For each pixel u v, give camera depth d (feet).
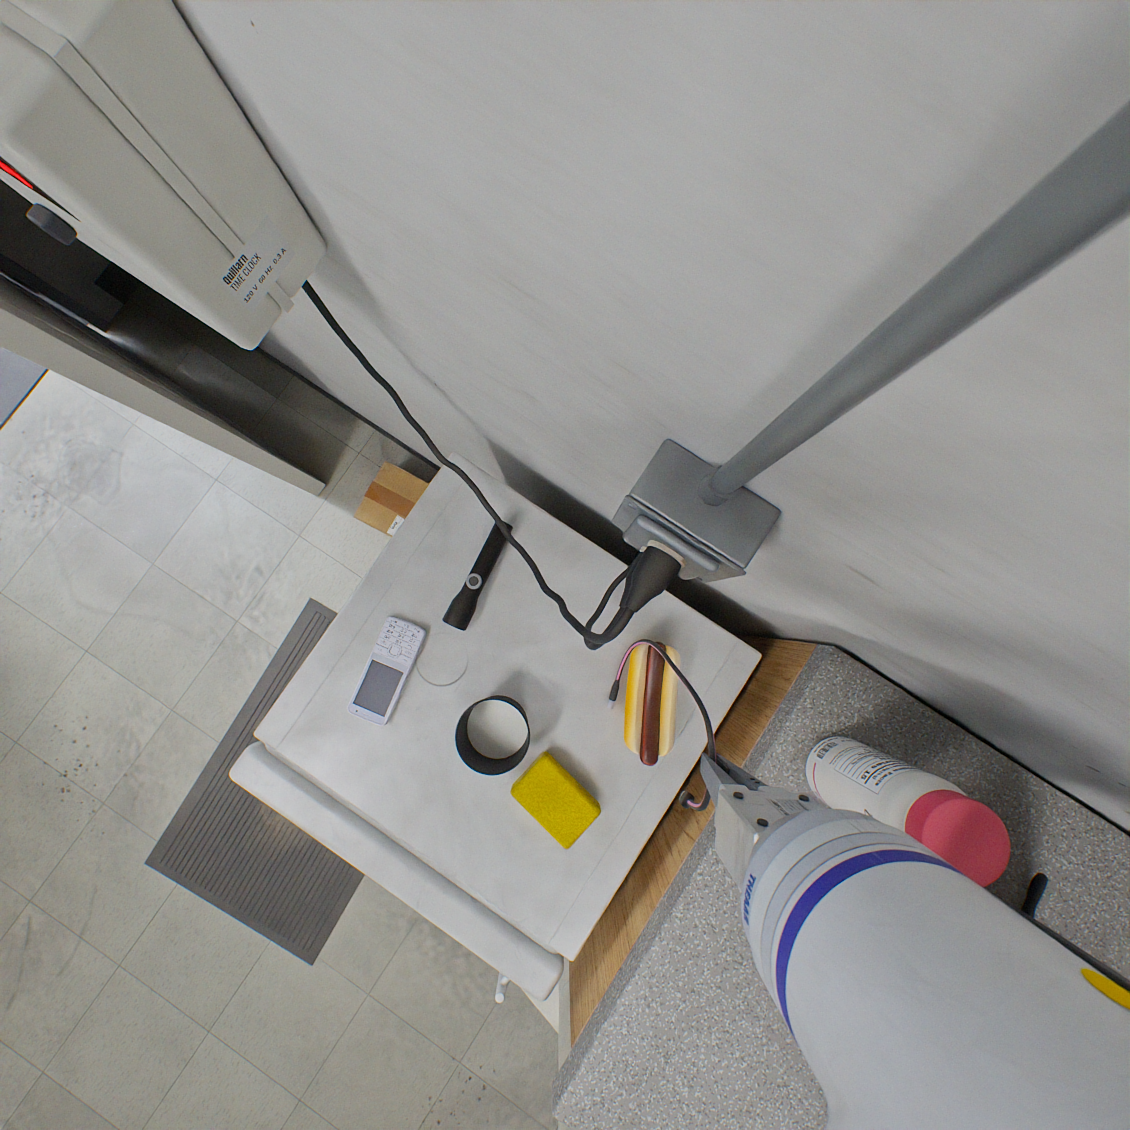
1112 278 0.454
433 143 0.819
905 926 0.593
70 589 4.999
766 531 1.228
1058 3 0.343
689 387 0.999
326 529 5.047
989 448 0.697
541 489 2.806
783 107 0.483
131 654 4.944
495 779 2.167
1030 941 0.555
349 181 1.084
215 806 4.804
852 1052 0.555
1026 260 0.401
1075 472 0.653
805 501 1.132
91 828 4.807
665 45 0.497
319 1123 4.590
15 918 4.742
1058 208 0.366
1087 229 0.366
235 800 4.806
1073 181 0.353
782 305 0.686
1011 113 0.399
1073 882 1.911
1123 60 0.348
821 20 0.416
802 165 0.518
